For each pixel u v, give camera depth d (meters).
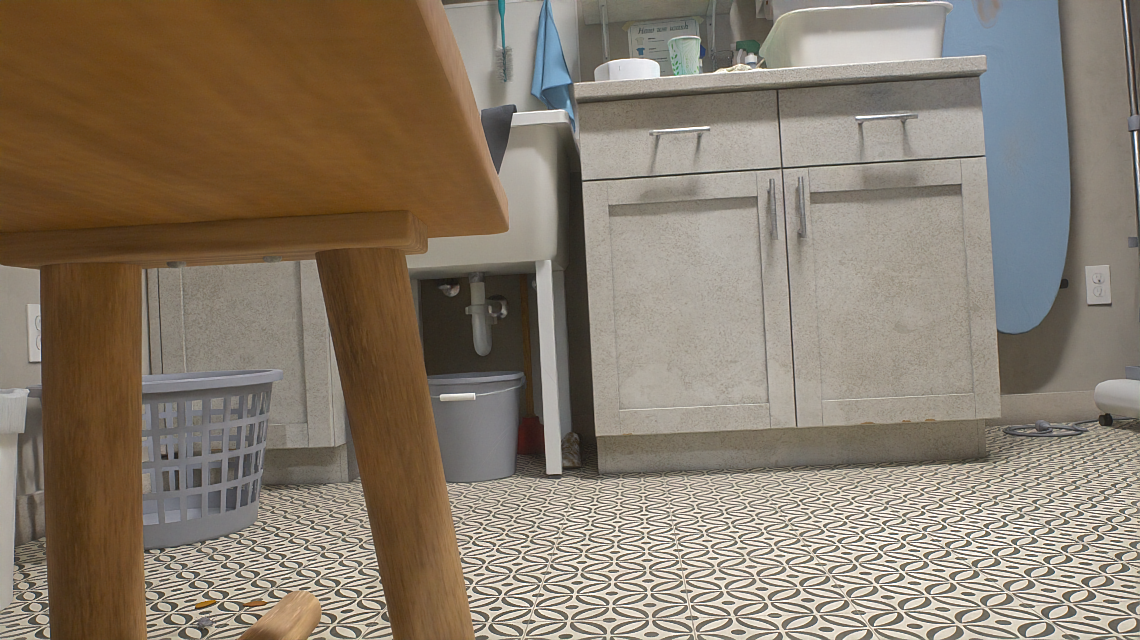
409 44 0.213
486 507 1.649
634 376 1.870
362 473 0.544
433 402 1.938
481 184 0.422
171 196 0.405
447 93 0.259
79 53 0.204
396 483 0.534
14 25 0.184
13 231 0.487
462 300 2.516
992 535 1.238
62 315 0.502
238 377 1.464
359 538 1.442
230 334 1.952
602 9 2.336
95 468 0.519
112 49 0.203
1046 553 1.129
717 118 1.851
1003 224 2.293
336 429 1.951
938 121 1.810
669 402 1.863
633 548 1.289
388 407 0.525
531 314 2.498
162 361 1.963
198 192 0.399
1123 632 0.839
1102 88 2.361
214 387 1.425
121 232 0.491
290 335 1.939
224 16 0.187
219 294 1.955
